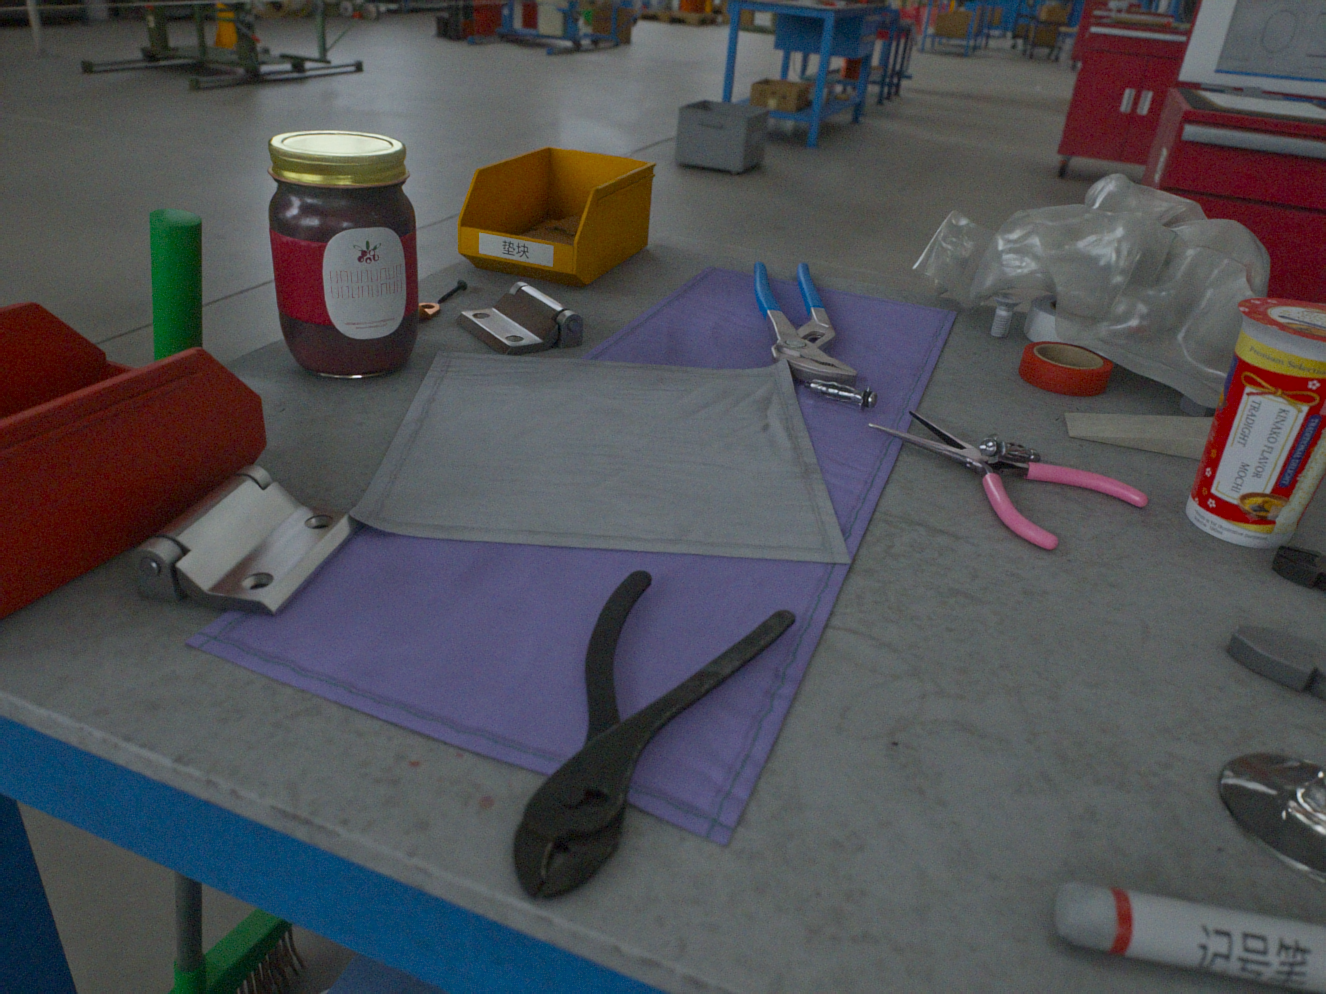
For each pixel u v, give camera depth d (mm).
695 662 377
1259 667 401
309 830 301
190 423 422
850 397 602
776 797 322
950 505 508
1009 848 311
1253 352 464
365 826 298
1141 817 327
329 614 385
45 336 456
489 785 316
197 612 381
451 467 495
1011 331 766
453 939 305
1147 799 335
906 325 754
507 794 314
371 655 365
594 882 287
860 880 296
